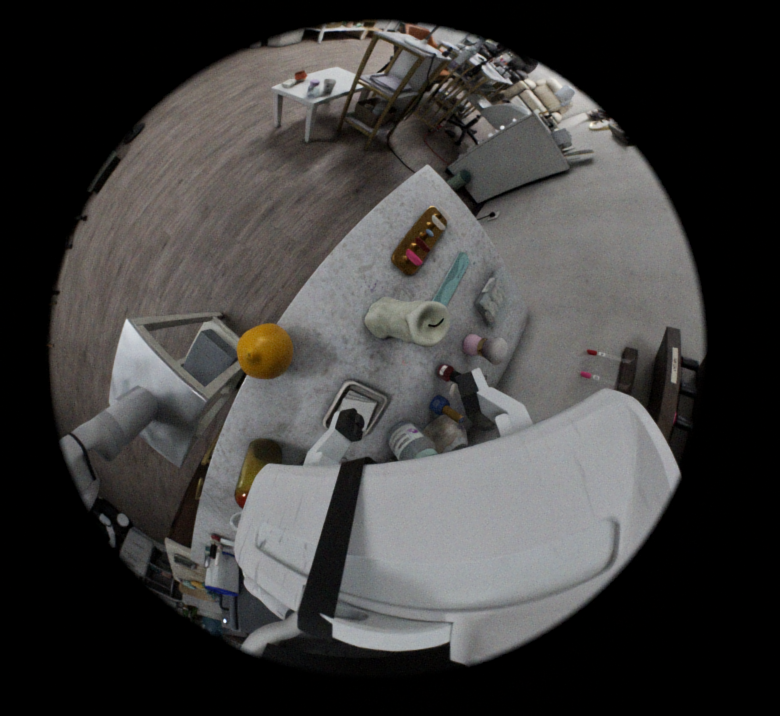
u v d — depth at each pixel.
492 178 0.835
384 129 0.674
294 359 0.233
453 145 0.999
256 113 0.442
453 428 0.321
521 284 0.496
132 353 0.205
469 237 0.292
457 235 0.282
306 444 0.261
